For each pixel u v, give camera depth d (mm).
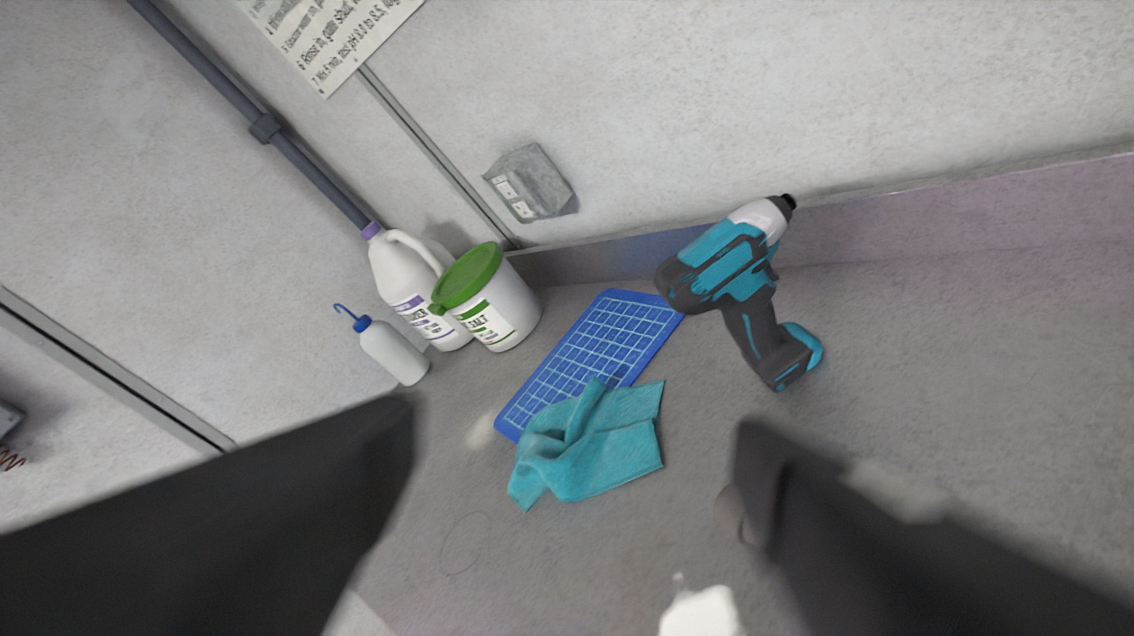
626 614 545
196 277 1196
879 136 576
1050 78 464
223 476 55
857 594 56
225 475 55
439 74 868
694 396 689
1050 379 459
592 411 772
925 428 493
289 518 52
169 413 1163
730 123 659
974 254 585
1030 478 421
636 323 864
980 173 529
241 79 1231
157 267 1155
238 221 1244
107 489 1103
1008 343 500
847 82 552
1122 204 480
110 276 1110
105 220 1106
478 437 920
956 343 530
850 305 638
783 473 75
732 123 657
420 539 827
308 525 55
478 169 1010
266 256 1277
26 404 1035
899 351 560
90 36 1097
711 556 533
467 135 949
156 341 1153
